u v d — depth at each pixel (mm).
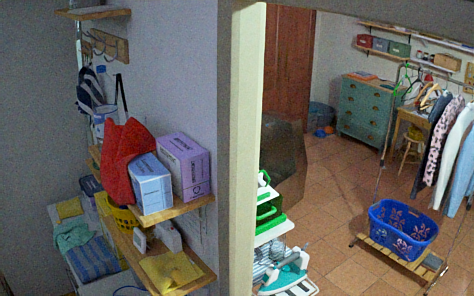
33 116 1813
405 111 3934
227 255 996
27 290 2124
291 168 3385
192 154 911
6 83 1645
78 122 2006
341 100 4820
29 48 1662
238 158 868
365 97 4488
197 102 930
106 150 1044
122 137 977
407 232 2886
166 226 1208
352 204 3581
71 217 1893
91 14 1067
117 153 979
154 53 1071
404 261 2632
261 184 1287
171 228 1191
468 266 2672
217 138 875
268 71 4202
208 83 865
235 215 938
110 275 1536
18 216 1937
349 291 2540
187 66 926
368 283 2605
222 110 827
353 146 4776
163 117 1127
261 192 1251
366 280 2636
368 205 3564
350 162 4375
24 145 1832
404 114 3963
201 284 1082
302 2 558
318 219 3359
